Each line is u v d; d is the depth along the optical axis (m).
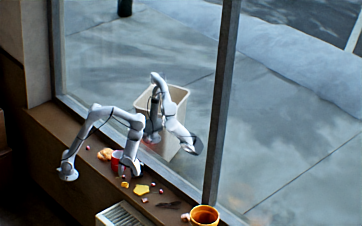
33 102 3.776
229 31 2.496
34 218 3.946
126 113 3.054
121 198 3.284
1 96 4.026
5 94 3.962
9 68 3.770
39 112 3.747
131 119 3.054
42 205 4.057
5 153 3.819
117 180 3.265
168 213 3.078
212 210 2.951
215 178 2.958
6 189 3.967
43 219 3.946
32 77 3.678
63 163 3.154
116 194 3.309
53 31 3.570
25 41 3.514
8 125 4.111
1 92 4.002
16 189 4.035
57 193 3.897
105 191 3.391
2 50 3.741
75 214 3.808
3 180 3.911
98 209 3.539
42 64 3.690
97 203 3.520
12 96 3.885
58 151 3.655
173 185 3.196
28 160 4.062
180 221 3.035
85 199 3.619
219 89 2.666
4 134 3.782
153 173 3.296
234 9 2.452
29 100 3.744
